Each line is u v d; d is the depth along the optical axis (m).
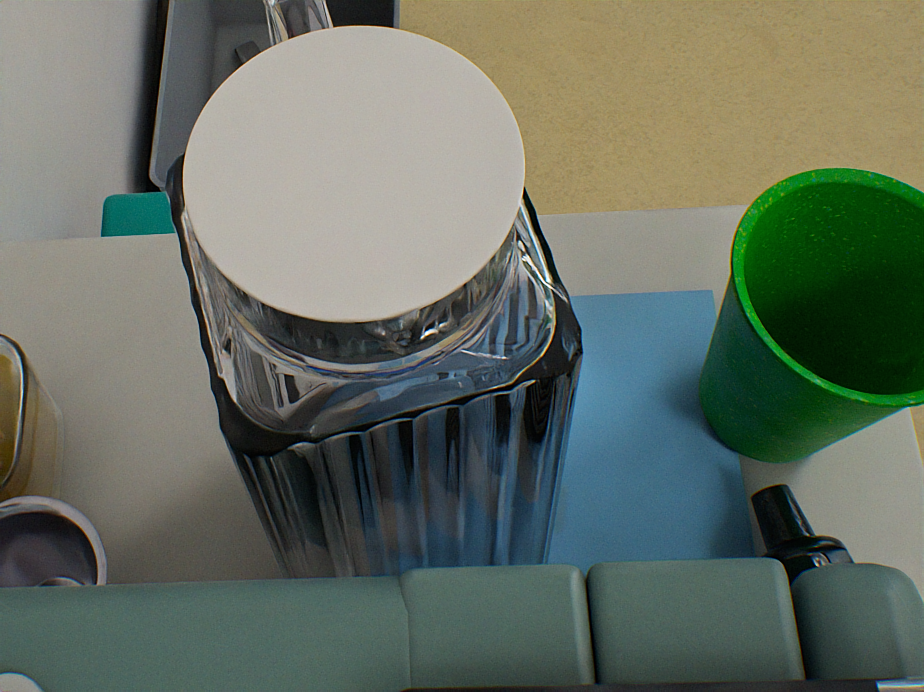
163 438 0.576
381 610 0.301
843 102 1.666
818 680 0.277
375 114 0.340
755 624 0.293
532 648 0.294
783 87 1.684
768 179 1.625
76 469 0.573
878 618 0.291
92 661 0.301
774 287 0.534
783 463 0.547
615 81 1.710
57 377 0.594
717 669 0.289
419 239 0.322
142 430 0.578
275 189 0.332
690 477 0.543
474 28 1.768
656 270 0.592
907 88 1.667
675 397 0.560
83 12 1.333
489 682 0.292
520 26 1.763
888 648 0.288
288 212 0.328
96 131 1.360
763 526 0.517
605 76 1.715
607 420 0.558
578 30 1.752
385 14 1.769
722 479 0.542
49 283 0.616
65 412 0.585
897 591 0.295
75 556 0.499
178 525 0.557
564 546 0.535
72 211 1.251
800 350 0.558
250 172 0.335
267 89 0.346
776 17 1.734
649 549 0.531
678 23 1.743
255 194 0.332
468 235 0.321
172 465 0.570
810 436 0.497
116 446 0.576
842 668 0.288
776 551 0.501
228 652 0.300
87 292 0.612
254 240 0.326
